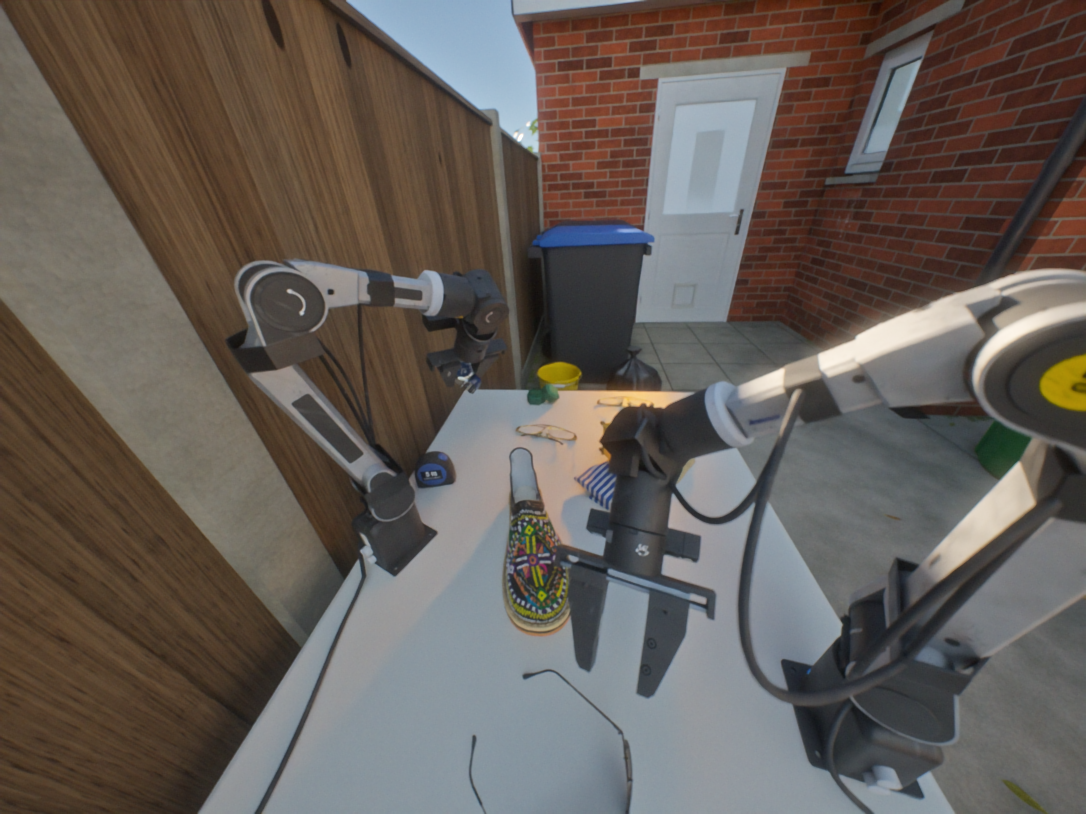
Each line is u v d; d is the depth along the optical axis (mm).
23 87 250
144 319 320
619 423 353
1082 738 852
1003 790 785
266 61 471
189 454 359
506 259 1827
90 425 307
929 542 1327
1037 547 192
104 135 315
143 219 343
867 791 312
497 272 1722
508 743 349
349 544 654
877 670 232
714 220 3174
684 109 2807
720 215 3149
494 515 602
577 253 2051
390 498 468
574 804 312
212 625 413
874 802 307
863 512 1460
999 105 1704
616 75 2729
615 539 322
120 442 327
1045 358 150
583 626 319
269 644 488
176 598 376
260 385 341
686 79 2700
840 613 1120
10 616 266
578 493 639
